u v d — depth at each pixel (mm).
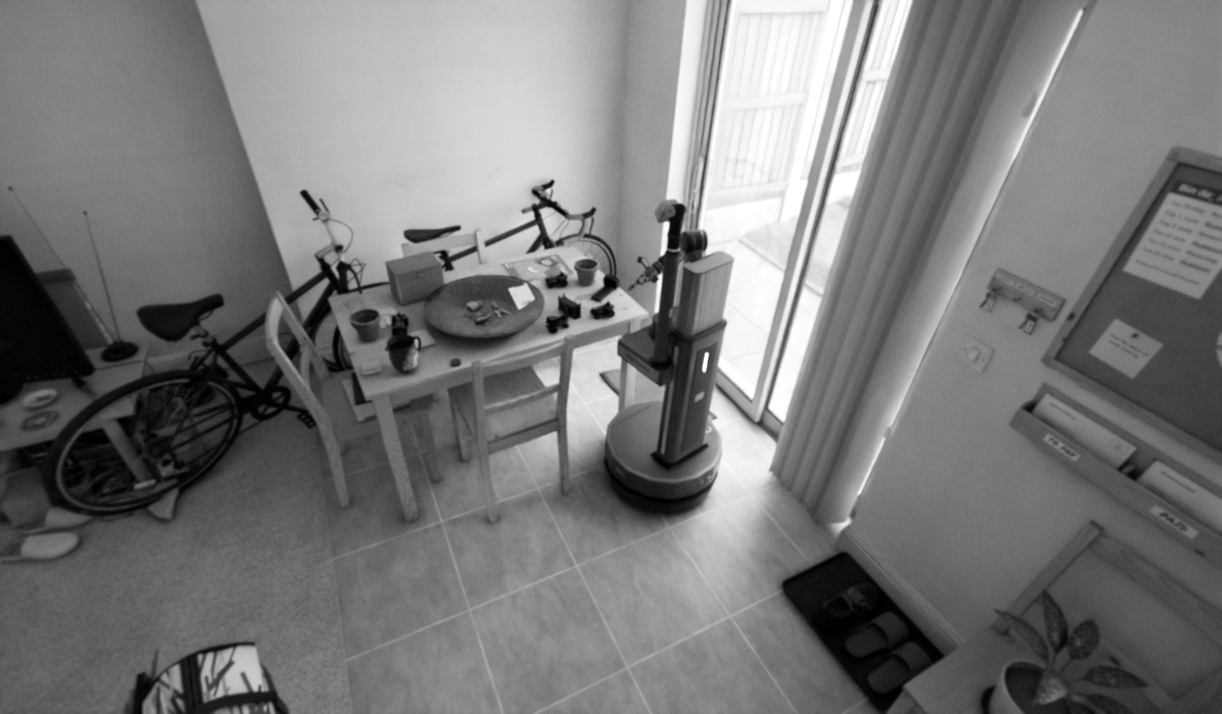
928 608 2086
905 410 1979
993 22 1435
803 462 2489
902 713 1620
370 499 2548
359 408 2346
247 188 2814
